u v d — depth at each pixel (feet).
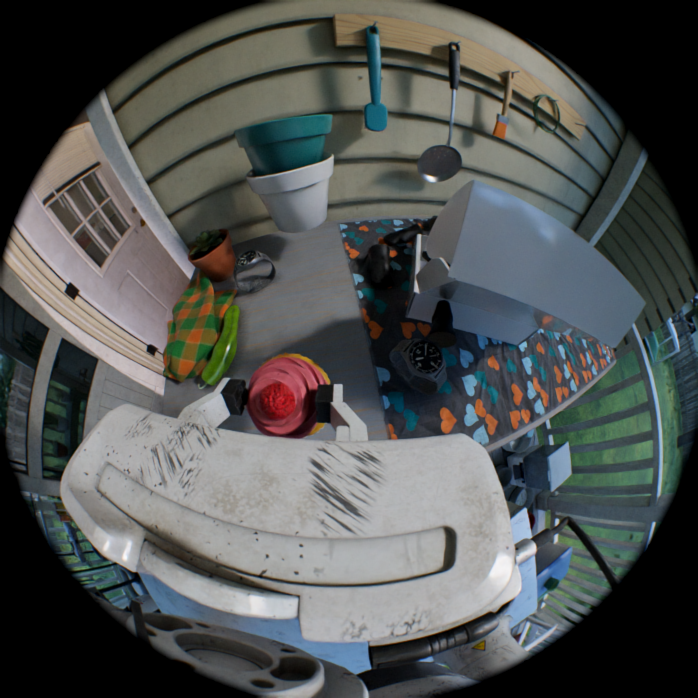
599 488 0.985
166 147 0.502
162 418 0.222
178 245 1.201
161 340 3.535
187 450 0.189
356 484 0.188
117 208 1.744
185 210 1.034
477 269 0.333
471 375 0.882
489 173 1.078
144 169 0.535
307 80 0.440
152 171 0.588
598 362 0.819
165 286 3.884
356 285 1.128
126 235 2.207
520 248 0.268
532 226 0.228
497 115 0.491
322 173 0.708
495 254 0.298
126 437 0.166
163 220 0.941
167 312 3.908
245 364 0.961
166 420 0.221
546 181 0.933
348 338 0.995
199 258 1.031
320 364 0.946
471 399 0.835
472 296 0.512
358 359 0.948
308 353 0.971
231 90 0.364
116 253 2.005
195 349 0.904
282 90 0.473
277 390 0.322
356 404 0.863
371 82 0.437
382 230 1.355
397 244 1.278
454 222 0.305
